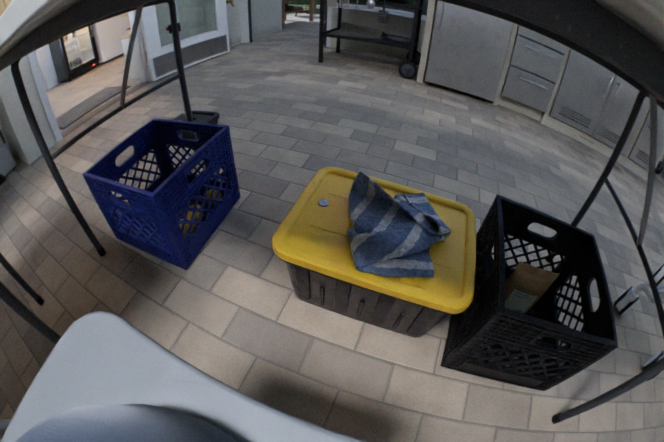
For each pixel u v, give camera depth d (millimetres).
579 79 1335
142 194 593
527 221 610
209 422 159
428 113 1576
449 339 633
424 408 536
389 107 1592
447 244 594
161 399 165
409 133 1375
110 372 172
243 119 1438
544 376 473
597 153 1550
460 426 495
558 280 653
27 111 421
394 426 512
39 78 1093
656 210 1102
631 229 400
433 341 654
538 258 654
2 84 848
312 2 4168
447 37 1619
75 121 1634
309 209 659
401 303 563
